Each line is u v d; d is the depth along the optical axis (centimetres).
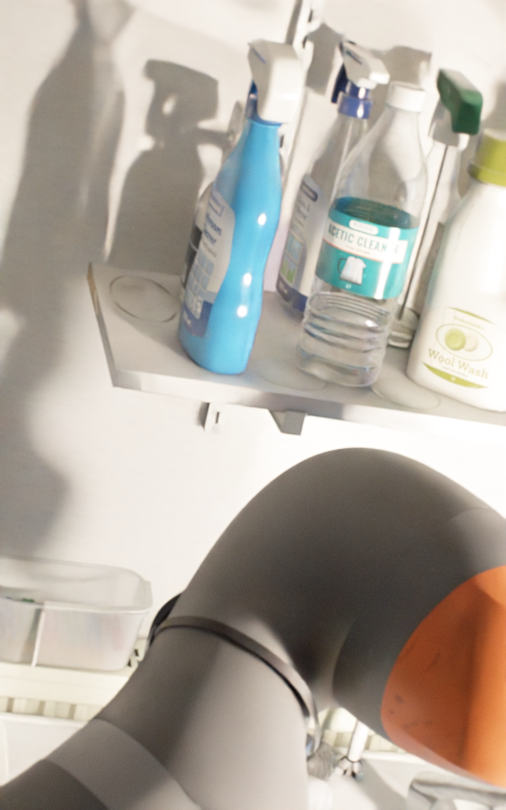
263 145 150.1
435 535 90.6
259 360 160.3
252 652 88.5
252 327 153.7
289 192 178.1
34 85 169.6
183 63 171.1
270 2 170.1
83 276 178.2
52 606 179.3
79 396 183.3
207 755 83.9
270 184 149.9
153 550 192.0
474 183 157.8
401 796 186.5
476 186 157.6
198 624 89.4
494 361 159.3
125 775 83.0
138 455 187.1
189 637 89.2
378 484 93.9
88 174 174.0
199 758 83.7
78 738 86.6
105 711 87.8
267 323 170.4
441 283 160.1
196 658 87.9
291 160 176.7
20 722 183.3
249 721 86.0
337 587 90.7
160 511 190.2
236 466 189.5
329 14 171.4
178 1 168.6
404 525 91.2
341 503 93.2
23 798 83.5
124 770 83.2
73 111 171.3
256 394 153.4
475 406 161.4
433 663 88.0
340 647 91.1
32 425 183.8
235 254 151.2
